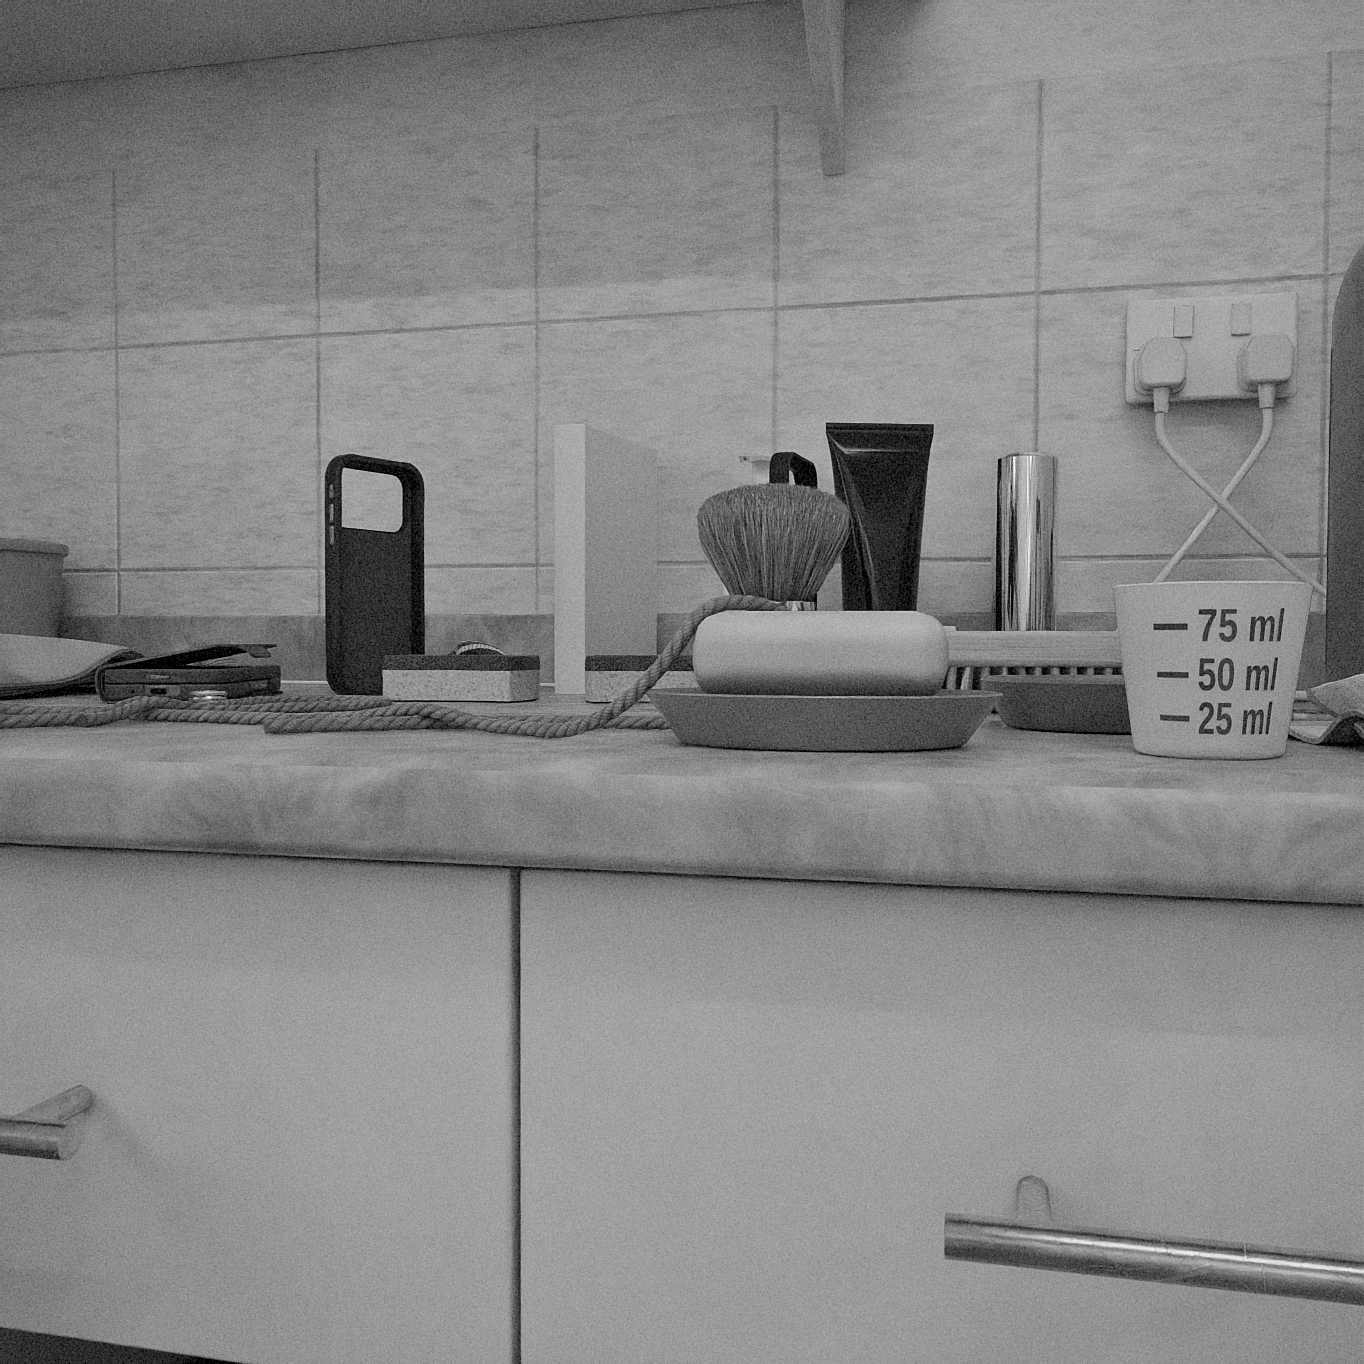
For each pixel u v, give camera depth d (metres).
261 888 0.435
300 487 1.126
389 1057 0.426
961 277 0.990
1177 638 0.391
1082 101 0.966
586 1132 0.411
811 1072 0.393
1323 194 0.929
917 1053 0.385
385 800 0.399
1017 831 0.354
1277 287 0.938
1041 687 0.508
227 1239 0.442
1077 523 0.975
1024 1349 0.381
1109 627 0.960
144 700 0.568
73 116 1.172
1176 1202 0.369
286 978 0.434
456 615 1.082
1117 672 0.652
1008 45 0.980
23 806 0.429
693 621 0.446
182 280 1.147
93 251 1.168
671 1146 0.404
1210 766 0.373
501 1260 0.419
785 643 0.427
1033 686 0.511
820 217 1.014
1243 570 0.949
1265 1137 0.363
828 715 0.410
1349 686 0.502
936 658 0.422
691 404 1.042
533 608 1.079
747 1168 0.399
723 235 1.032
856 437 0.914
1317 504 0.936
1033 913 0.376
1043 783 0.356
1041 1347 0.379
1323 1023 0.359
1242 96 0.940
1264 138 0.937
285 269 1.123
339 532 0.824
